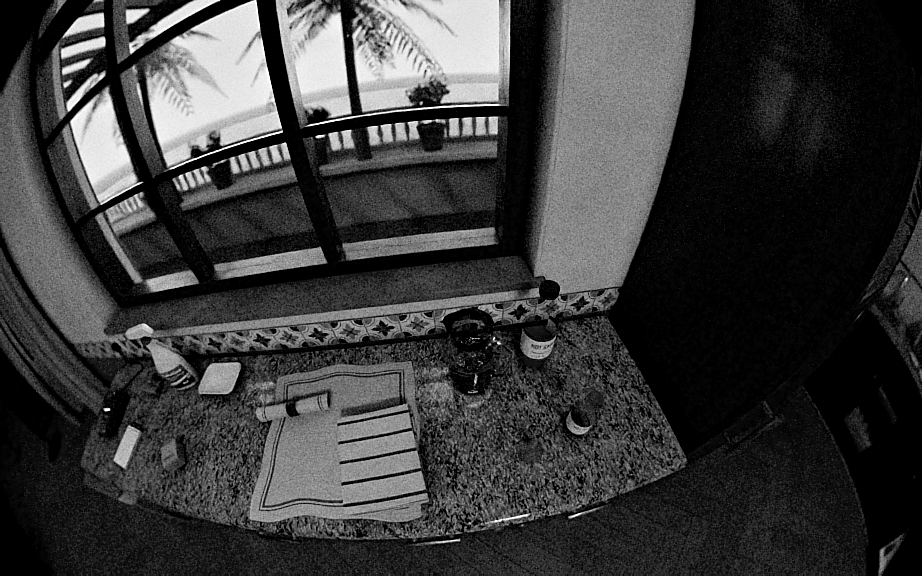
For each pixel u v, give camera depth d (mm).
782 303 319
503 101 580
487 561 971
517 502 494
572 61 409
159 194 524
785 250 305
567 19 356
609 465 532
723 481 1057
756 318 376
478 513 481
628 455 542
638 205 634
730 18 252
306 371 741
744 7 211
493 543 1033
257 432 593
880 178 109
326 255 759
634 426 592
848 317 229
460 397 684
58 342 525
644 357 730
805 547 535
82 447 936
